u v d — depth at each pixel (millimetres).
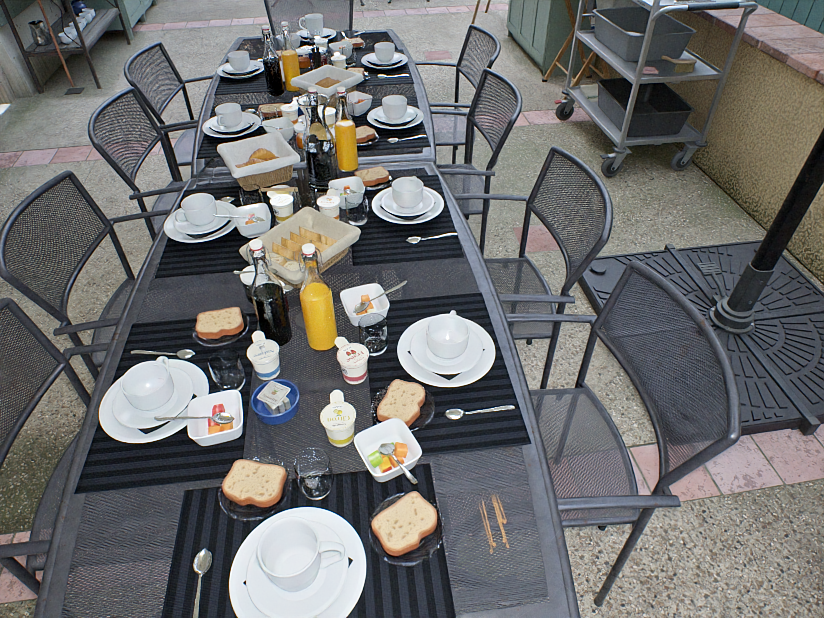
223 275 1491
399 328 1333
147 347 1296
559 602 879
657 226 2928
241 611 852
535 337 1757
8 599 1592
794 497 1797
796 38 2776
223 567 923
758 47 2779
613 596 1584
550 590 893
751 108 2892
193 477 1047
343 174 1878
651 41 3068
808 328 2274
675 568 1639
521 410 1155
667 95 3383
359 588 876
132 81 2295
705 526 1731
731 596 1578
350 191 1727
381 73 2548
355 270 1521
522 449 1086
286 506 1002
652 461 1905
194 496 1018
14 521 1767
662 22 3339
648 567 1642
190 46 5142
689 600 1572
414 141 2045
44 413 2080
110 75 4631
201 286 1458
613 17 3438
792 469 1873
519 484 1047
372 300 1328
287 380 1167
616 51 3232
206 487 1034
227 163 1766
